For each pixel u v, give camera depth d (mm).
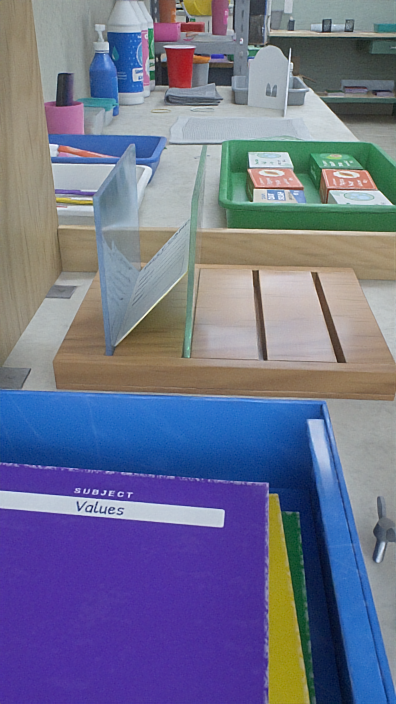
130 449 301
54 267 536
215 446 297
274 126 1214
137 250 489
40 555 231
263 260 545
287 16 5472
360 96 5269
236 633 203
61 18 1229
